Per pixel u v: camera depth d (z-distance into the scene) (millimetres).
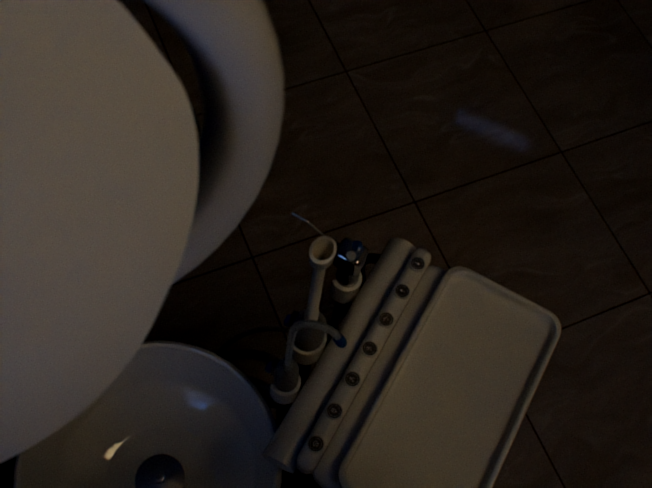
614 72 2029
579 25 2089
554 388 1649
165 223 252
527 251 1784
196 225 331
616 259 1793
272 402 1096
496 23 2070
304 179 1820
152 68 230
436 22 2055
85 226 230
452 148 1889
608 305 1742
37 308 232
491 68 2004
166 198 248
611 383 1664
